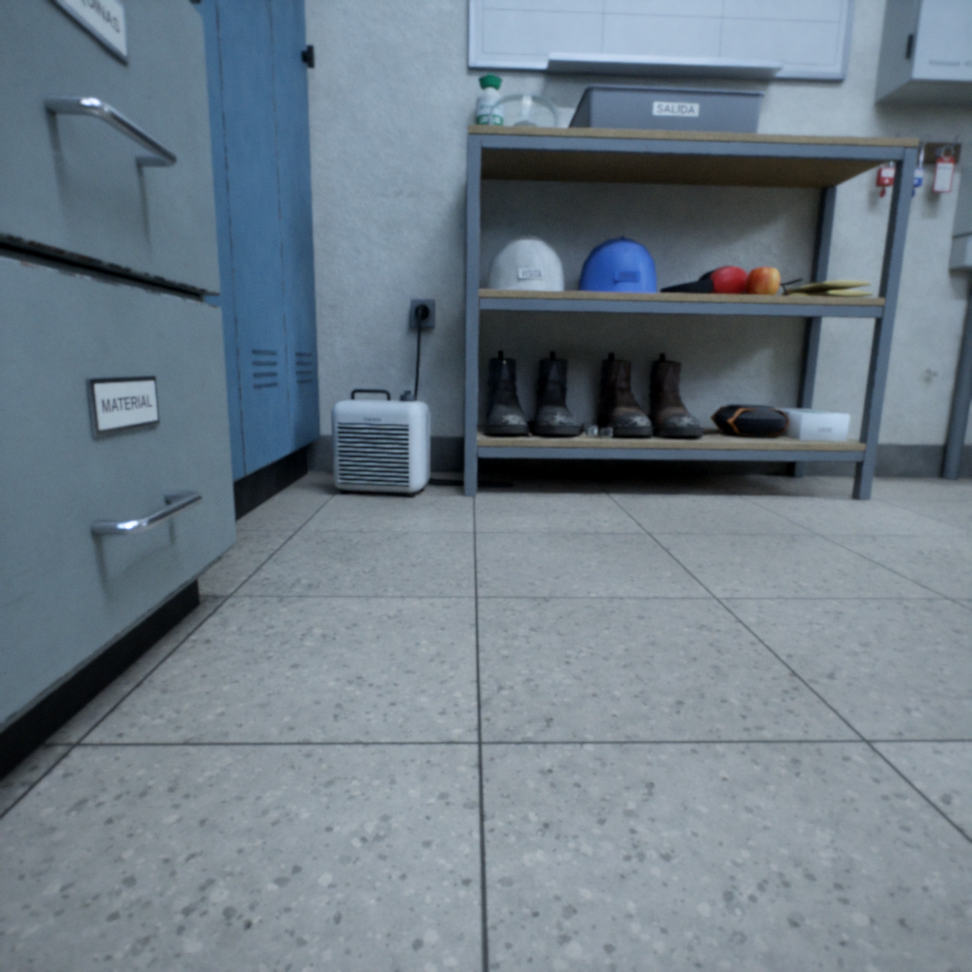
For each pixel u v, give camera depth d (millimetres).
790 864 401
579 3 1593
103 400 500
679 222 1716
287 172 1405
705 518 1318
